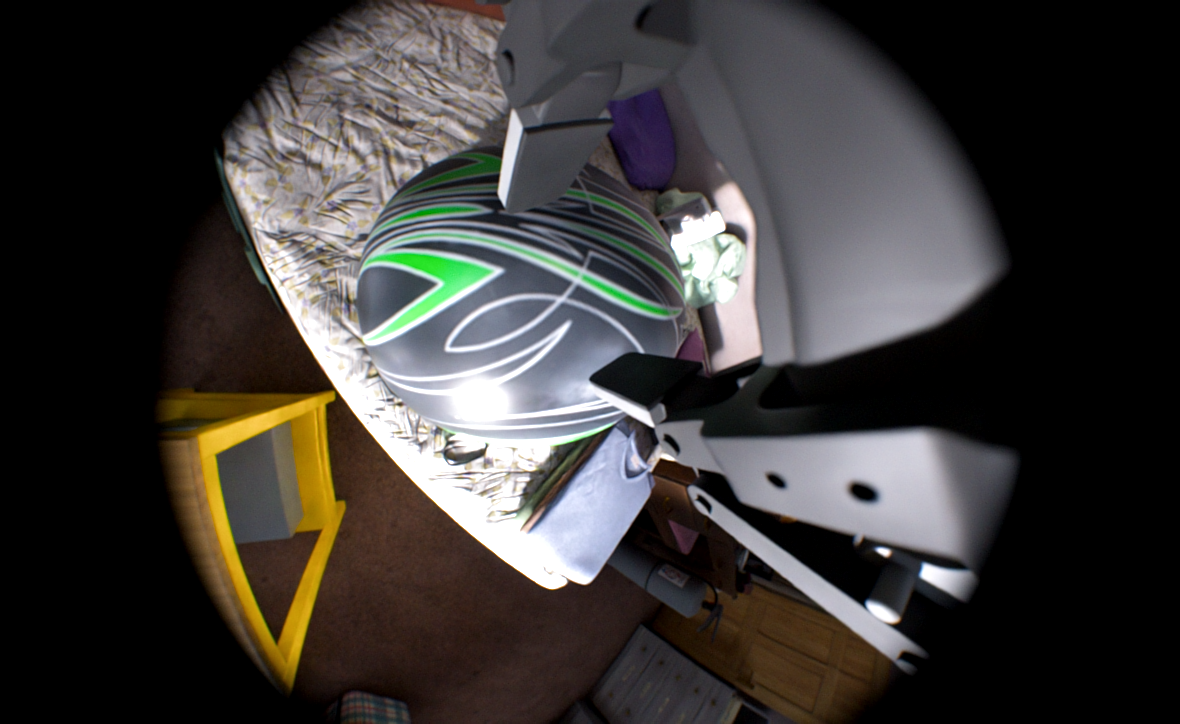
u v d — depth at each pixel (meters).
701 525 0.778
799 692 0.865
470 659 0.725
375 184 0.204
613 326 0.113
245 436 0.161
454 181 0.088
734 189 0.520
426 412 0.126
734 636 1.442
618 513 0.437
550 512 0.323
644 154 0.494
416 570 0.644
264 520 0.258
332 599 0.445
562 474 0.389
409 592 0.616
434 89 0.221
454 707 0.629
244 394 0.300
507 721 0.795
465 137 0.265
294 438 0.367
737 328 0.752
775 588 1.620
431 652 0.624
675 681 1.172
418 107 0.213
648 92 0.432
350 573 0.499
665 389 0.058
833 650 0.965
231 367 0.328
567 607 1.116
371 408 0.226
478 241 0.087
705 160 0.518
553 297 0.098
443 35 0.202
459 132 0.258
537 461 0.374
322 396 0.421
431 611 0.656
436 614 0.666
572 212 0.098
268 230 0.137
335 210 0.179
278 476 0.290
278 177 0.130
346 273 0.198
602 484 0.403
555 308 0.099
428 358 0.098
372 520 0.571
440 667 0.633
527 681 0.912
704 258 0.560
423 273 0.087
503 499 0.334
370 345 0.109
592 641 1.270
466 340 0.095
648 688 1.188
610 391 0.071
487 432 0.131
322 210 0.169
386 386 0.234
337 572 0.473
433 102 0.225
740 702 0.890
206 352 0.280
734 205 0.546
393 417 0.240
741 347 0.779
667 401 0.056
